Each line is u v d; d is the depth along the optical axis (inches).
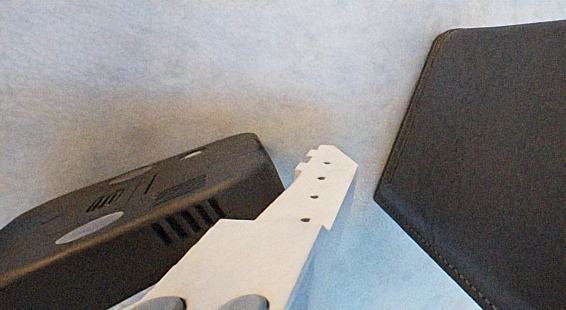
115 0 3.54
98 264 2.36
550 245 2.90
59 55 3.33
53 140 3.37
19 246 2.44
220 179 2.90
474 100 4.47
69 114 3.42
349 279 5.80
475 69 4.72
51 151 3.37
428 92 5.49
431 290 7.15
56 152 3.39
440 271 7.26
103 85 3.55
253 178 3.01
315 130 5.10
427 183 4.58
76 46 3.39
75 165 3.49
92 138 3.54
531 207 3.19
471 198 3.85
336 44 5.16
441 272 7.28
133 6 3.63
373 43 5.57
